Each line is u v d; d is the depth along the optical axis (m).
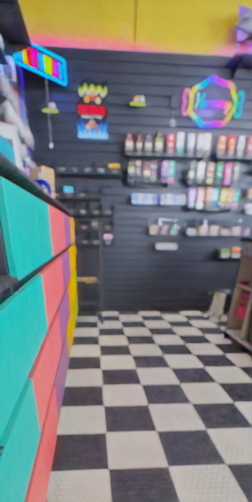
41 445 0.948
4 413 0.574
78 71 2.898
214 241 3.770
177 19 2.768
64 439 1.613
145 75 2.935
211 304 3.657
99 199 3.333
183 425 1.742
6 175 0.727
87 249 3.714
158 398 2.019
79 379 2.261
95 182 3.360
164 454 1.514
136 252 3.772
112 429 1.699
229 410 1.894
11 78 2.252
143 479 1.360
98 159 3.253
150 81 2.960
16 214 0.711
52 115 3.037
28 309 0.813
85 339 3.086
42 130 3.095
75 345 2.923
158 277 3.952
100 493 1.285
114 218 3.572
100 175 3.270
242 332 2.773
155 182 3.265
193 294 4.104
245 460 1.482
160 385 2.189
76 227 3.449
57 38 2.777
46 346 1.103
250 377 2.327
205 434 1.667
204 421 1.781
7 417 0.593
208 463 1.459
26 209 0.824
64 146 3.175
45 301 1.113
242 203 3.572
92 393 2.070
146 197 3.359
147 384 2.201
